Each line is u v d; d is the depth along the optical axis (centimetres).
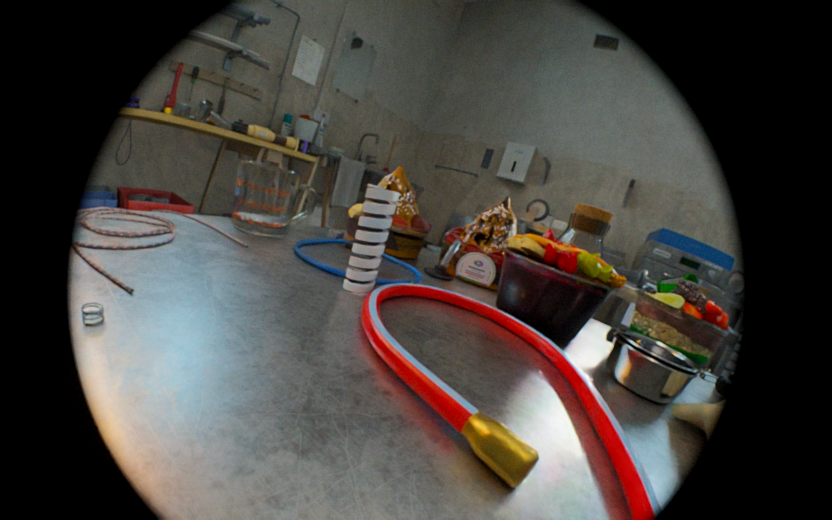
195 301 17.9
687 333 28.7
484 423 12.6
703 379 34.2
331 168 184.7
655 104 203.4
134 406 9.5
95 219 25.1
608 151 230.4
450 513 9.8
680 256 153.7
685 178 198.8
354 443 11.6
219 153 167.4
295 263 31.0
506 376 20.9
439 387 14.6
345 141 254.8
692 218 198.9
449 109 311.2
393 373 17.2
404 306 28.3
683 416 20.3
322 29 193.6
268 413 11.7
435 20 268.8
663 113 200.9
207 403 11.1
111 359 11.0
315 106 218.9
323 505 8.8
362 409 13.7
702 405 18.3
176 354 13.0
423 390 14.9
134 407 9.5
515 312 32.8
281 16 167.9
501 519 10.0
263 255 30.4
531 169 268.8
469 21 287.1
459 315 30.6
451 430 14.0
